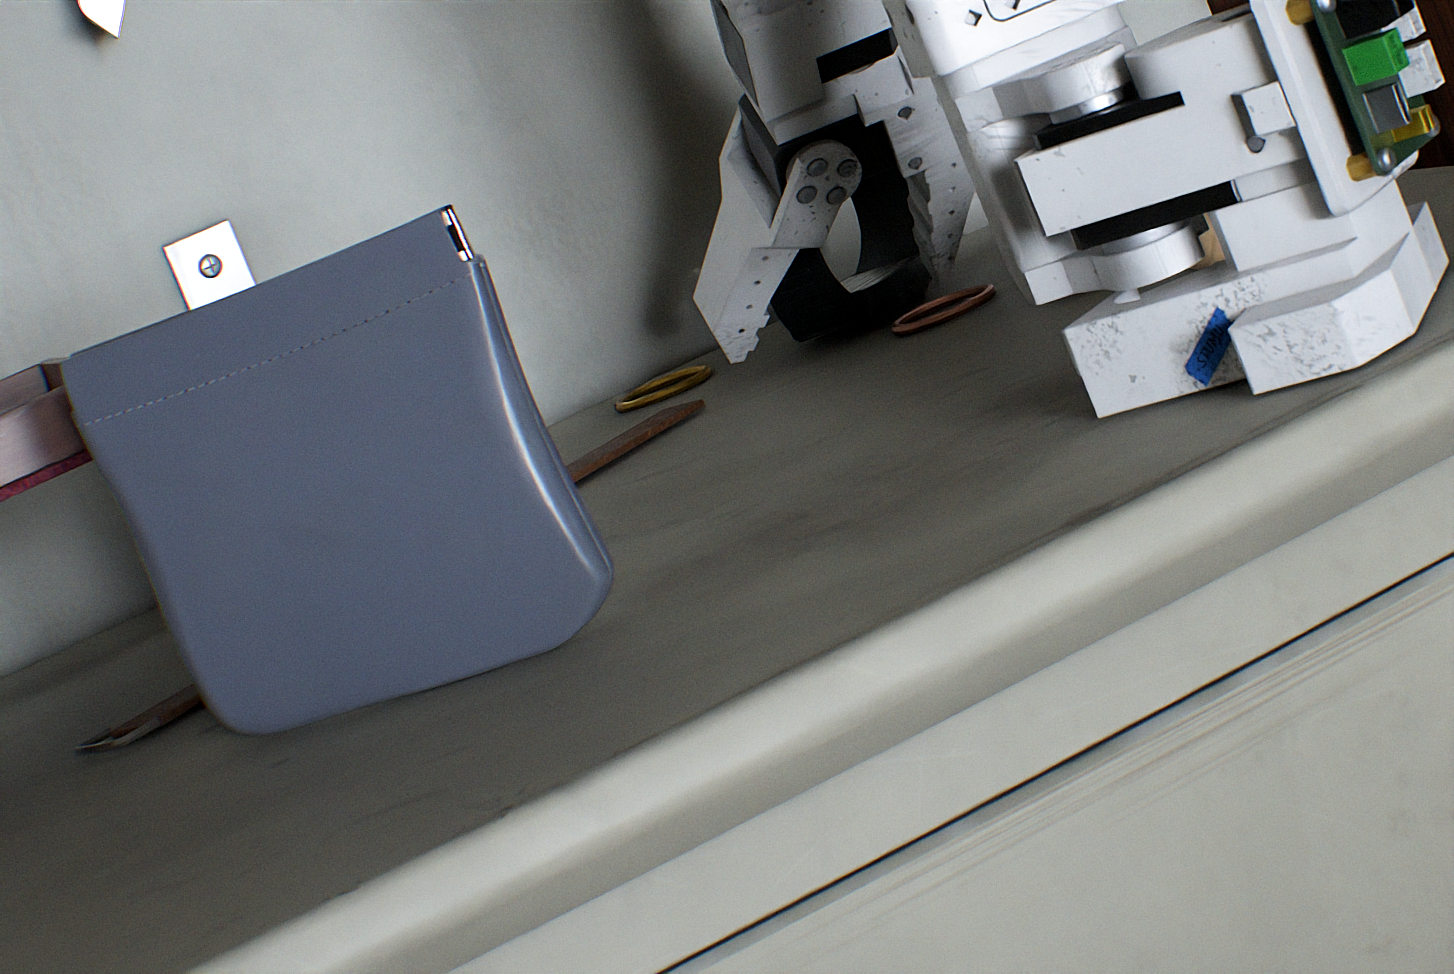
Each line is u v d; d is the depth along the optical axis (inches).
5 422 32.41
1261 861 27.38
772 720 25.12
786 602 27.82
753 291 39.93
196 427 29.62
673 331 45.78
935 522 28.63
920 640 25.62
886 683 25.44
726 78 46.16
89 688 37.43
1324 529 27.63
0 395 37.91
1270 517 26.87
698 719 25.05
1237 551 26.93
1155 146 29.20
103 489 42.64
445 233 28.71
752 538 31.07
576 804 24.53
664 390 41.80
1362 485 27.39
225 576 29.79
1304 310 27.97
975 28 30.35
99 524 42.61
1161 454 27.78
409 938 23.93
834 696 25.30
